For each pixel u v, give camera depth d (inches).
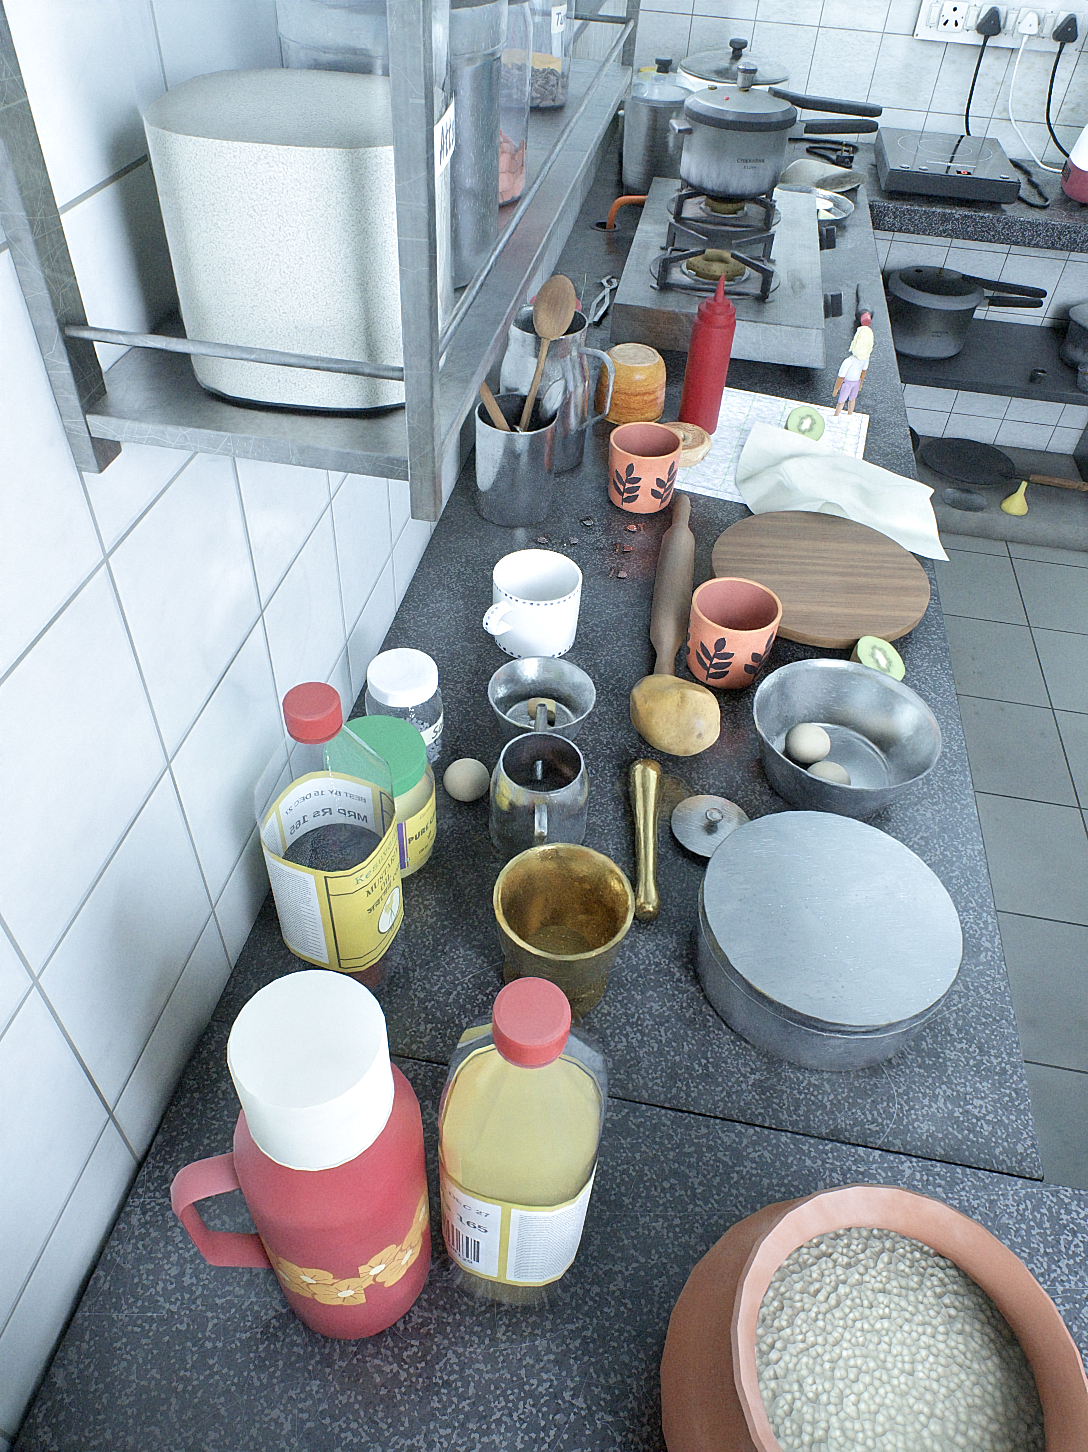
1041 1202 25.59
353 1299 20.64
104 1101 23.21
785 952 28.14
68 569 18.43
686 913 32.35
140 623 21.36
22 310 16.03
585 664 40.85
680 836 34.20
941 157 87.90
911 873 30.40
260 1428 21.39
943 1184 25.79
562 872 29.64
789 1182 25.63
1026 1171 26.93
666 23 95.28
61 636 18.55
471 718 38.28
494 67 19.99
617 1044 28.97
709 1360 18.88
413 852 31.94
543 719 34.27
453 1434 21.48
